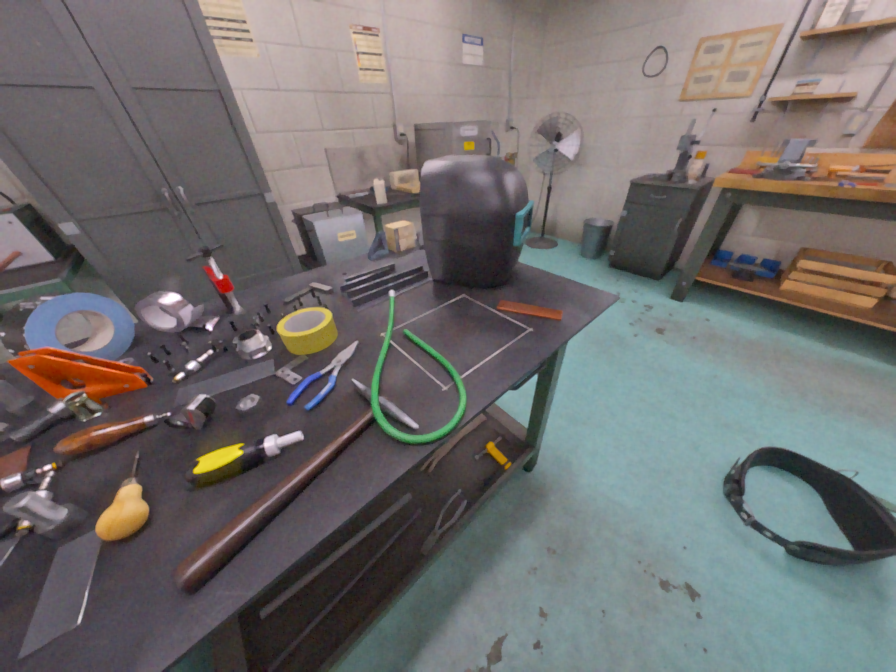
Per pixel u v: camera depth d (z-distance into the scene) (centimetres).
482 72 250.0
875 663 76.4
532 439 106.4
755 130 205.6
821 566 92.9
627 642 80.9
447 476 100.0
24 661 24.5
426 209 66.6
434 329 62.2
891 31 156.3
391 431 39.9
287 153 182.7
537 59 284.0
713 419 138.8
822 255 193.5
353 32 179.2
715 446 127.5
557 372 85.8
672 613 85.3
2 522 33.5
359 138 206.9
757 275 212.6
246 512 31.4
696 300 227.8
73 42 96.4
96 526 30.0
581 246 306.4
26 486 36.9
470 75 243.7
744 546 97.8
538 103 308.2
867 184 144.2
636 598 88.2
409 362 53.8
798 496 109.9
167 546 31.0
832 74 174.5
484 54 244.2
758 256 231.3
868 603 85.6
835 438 128.7
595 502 110.6
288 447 40.2
